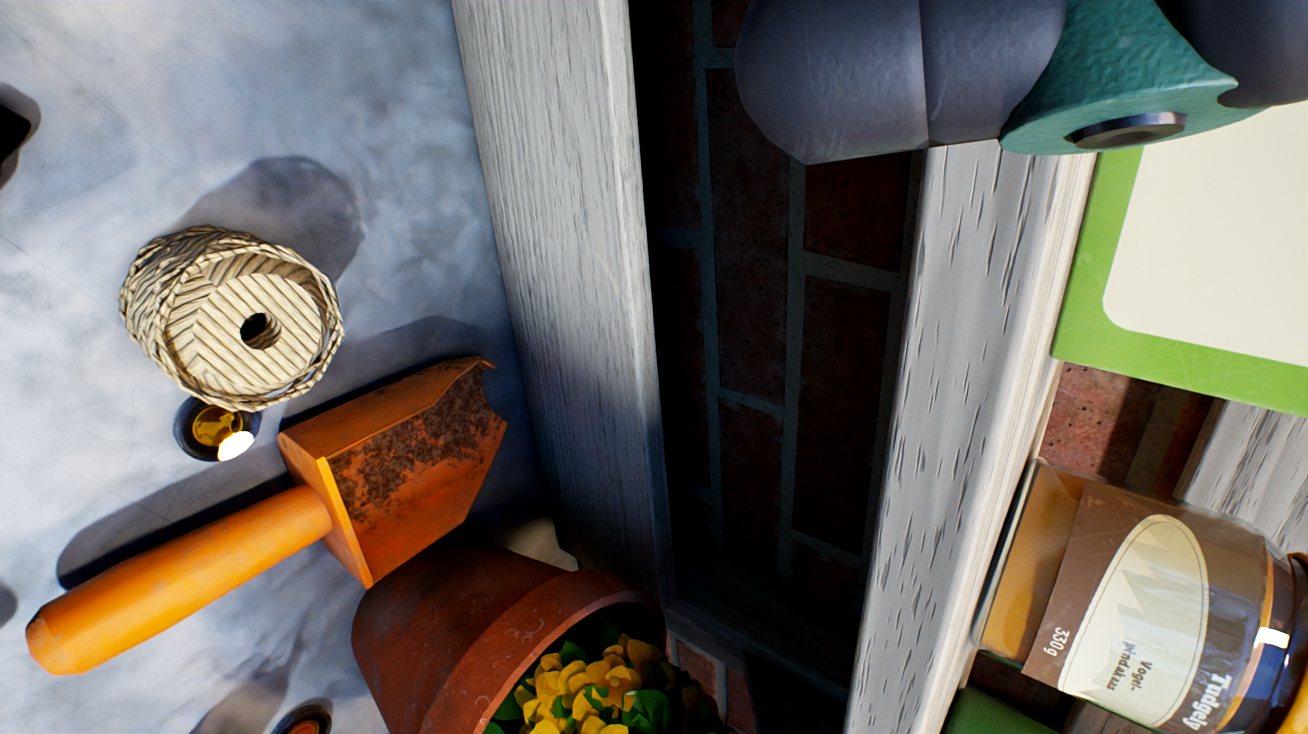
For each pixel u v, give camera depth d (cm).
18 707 24.8
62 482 24.5
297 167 29.1
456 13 33.0
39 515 24.1
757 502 46.6
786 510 45.4
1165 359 13.8
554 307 38.6
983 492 11.5
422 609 34.7
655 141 38.5
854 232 32.7
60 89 21.5
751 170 34.9
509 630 30.6
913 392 11.5
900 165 29.7
